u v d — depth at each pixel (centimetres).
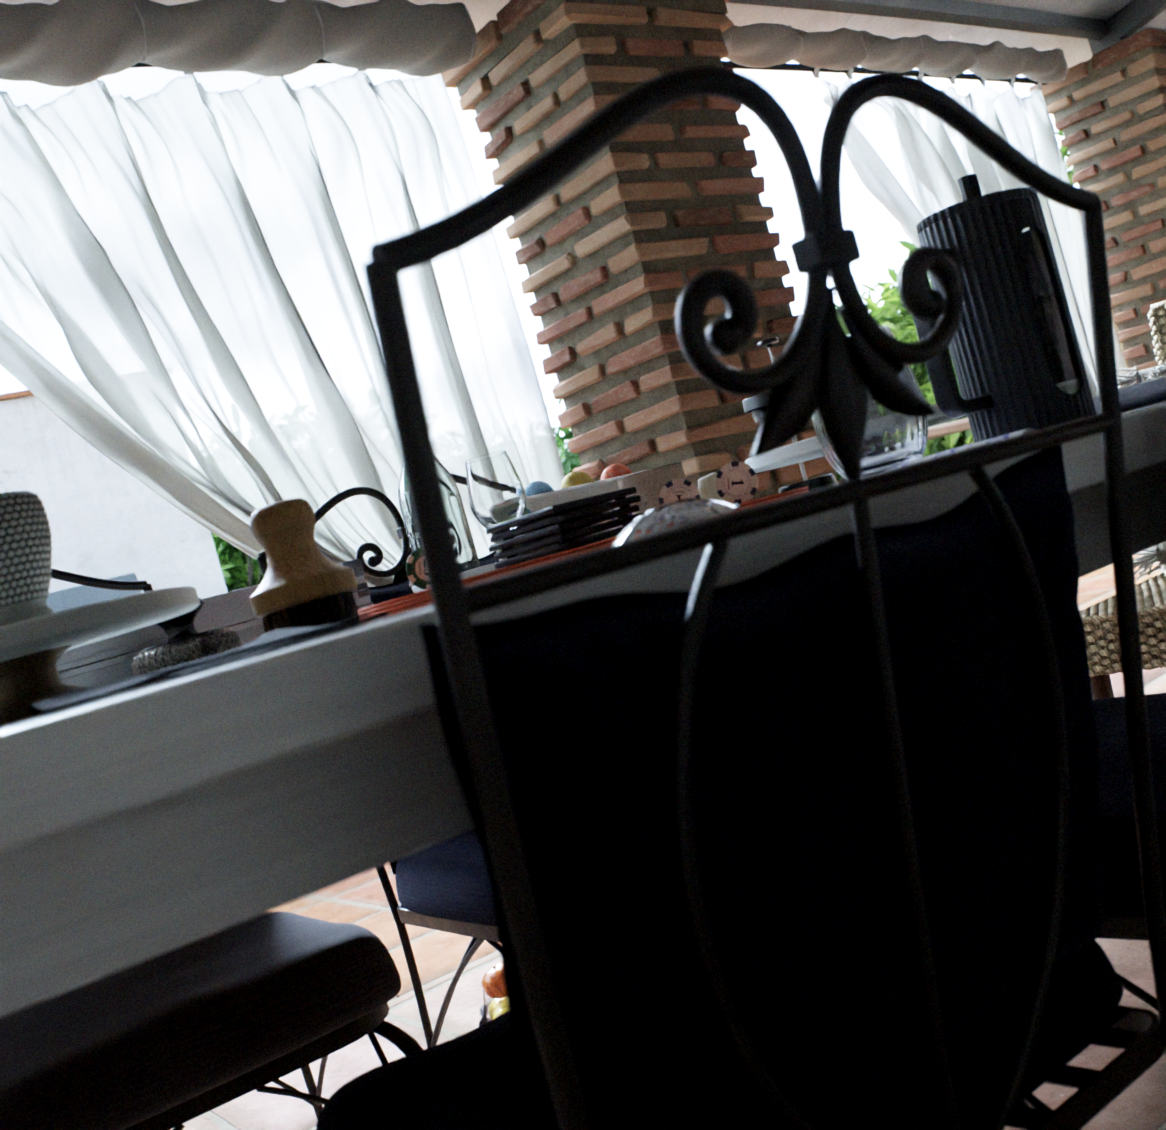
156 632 120.3
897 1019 66.5
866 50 365.8
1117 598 76.9
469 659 47.9
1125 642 77.1
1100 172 444.8
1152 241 435.8
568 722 52.1
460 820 64.8
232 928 149.5
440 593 47.3
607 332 282.7
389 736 62.9
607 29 271.1
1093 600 561.1
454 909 154.4
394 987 131.3
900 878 65.8
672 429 277.3
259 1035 120.1
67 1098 108.9
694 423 275.1
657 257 272.3
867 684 63.1
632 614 56.8
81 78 228.1
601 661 53.9
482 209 46.9
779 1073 61.4
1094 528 101.5
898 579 64.2
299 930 140.0
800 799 60.6
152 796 49.0
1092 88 434.0
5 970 51.0
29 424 655.1
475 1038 90.3
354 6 262.2
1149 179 431.5
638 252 269.0
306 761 60.2
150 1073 113.3
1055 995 78.4
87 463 672.0
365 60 265.4
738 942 58.7
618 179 269.9
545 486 168.9
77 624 80.8
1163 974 80.4
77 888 53.2
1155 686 356.9
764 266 291.0
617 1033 55.1
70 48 223.6
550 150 49.1
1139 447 94.3
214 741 50.7
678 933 56.4
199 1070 115.9
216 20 240.9
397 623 56.4
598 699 53.1
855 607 62.1
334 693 54.1
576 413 299.2
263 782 58.8
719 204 287.0
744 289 55.2
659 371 273.5
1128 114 429.0
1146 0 430.6
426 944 299.9
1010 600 70.2
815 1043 63.0
